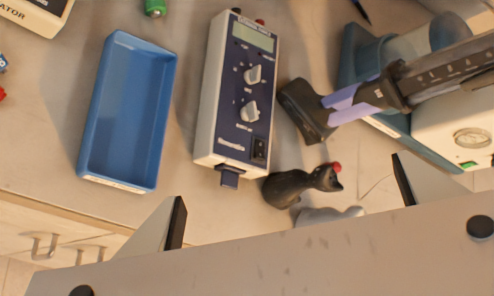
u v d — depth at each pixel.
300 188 0.683
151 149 0.629
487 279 0.100
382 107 0.683
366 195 0.850
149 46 0.637
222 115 0.657
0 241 1.009
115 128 0.609
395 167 0.176
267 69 0.720
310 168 0.787
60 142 0.568
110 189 0.593
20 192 0.530
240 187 0.703
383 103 0.676
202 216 0.658
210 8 0.737
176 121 0.665
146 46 0.637
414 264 0.108
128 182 0.578
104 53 0.610
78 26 0.609
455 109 0.838
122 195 0.600
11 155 0.532
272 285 0.113
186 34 0.702
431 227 0.116
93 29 0.620
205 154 0.640
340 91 0.724
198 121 0.677
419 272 0.106
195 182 0.663
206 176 0.675
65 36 0.597
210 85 0.677
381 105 0.680
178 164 0.654
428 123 0.872
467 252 0.107
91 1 0.626
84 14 0.617
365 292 0.105
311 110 0.756
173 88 0.672
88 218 0.571
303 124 0.767
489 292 0.097
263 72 0.714
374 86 0.671
